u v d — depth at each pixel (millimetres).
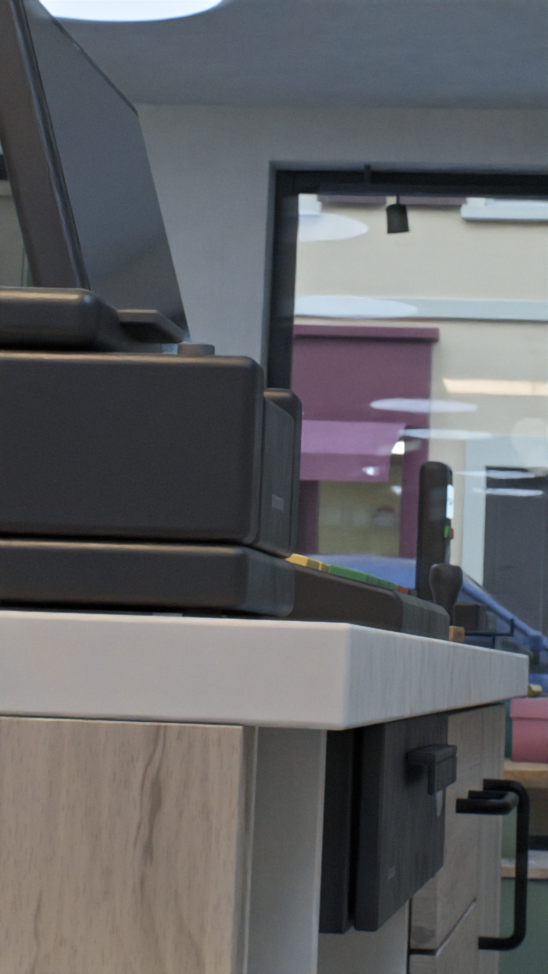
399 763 1296
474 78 5996
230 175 6374
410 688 1188
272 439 1029
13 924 943
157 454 981
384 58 5834
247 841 1099
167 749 944
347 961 1638
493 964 2305
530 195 6312
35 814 947
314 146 6358
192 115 6405
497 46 5681
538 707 4001
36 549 982
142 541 982
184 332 1638
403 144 6333
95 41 5791
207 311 6338
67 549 981
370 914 1209
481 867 2095
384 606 1296
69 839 944
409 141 6332
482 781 2081
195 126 6400
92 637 952
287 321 6439
